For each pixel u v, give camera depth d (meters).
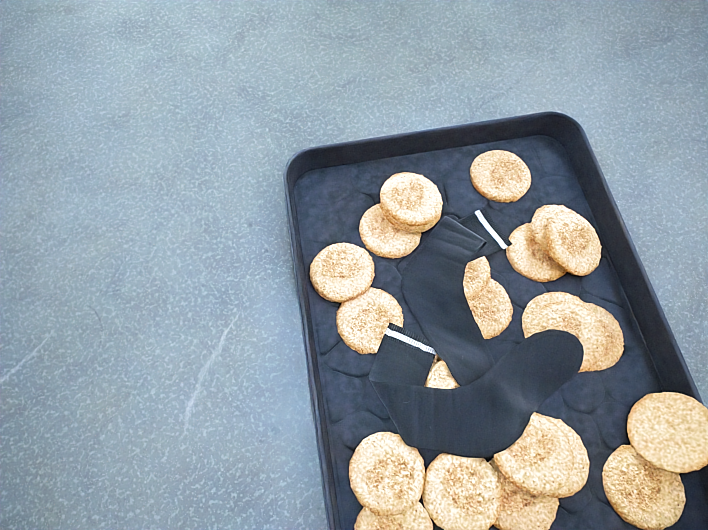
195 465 0.477
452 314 0.516
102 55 0.689
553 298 0.511
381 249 0.550
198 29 0.705
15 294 0.551
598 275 0.539
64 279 0.556
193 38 0.698
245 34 0.699
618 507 0.446
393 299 0.528
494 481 0.446
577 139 0.578
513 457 0.443
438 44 0.684
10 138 0.636
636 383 0.493
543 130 0.606
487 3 0.713
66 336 0.530
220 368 0.513
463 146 0.610
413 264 0.544
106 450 0.484
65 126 0.641
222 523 0.457
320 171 0.600
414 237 0.554
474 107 0.640
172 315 0.537
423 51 0.679
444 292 0.517
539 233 0.537
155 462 0.479
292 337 0.525
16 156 0.624
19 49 0.696
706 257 0.551
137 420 0.494
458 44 0.683
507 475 0.437
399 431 0.467
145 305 0.542
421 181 0.567
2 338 0.531
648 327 0.501
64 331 0.532
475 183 0.582
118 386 0.508
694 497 0.452
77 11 0.724
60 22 0.716
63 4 0.730
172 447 0.484
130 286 0.551
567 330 0.487
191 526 0.456
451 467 0.455
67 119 0.646
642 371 0.498
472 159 0.601
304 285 0.523
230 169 0.610
